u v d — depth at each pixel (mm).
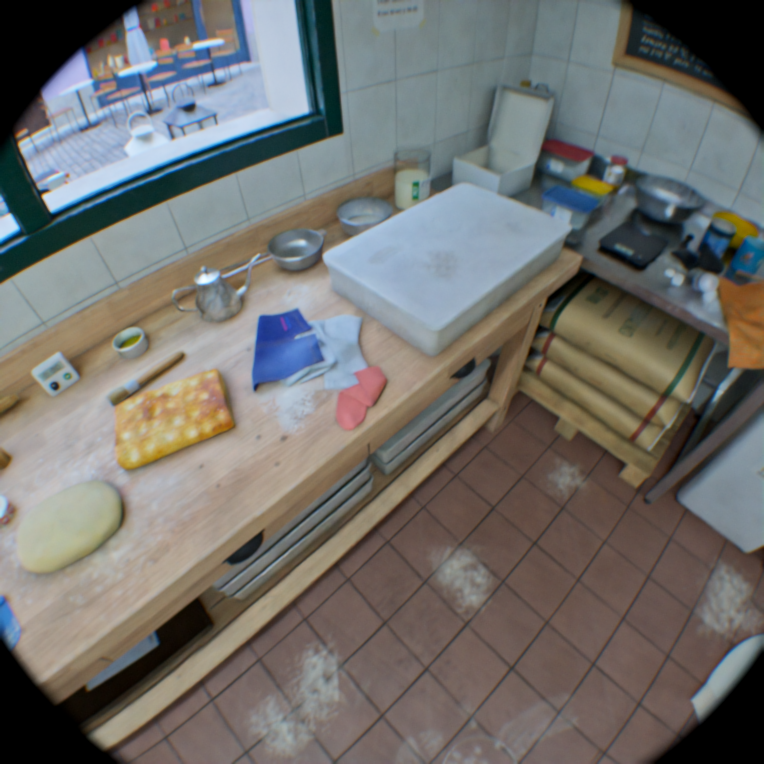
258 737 1137
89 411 847
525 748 1096
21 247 756
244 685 1235
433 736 1135
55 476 744
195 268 1068
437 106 1360
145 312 1034
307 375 883
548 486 1659
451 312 854
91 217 834
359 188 1308
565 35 1374
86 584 613
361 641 1322
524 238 1036
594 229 1295
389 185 1392
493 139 1510
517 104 1372
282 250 1219
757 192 1196
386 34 1060
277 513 737
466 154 1474
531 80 1594
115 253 919
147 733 1120
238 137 1003
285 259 1083
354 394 836
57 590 604
